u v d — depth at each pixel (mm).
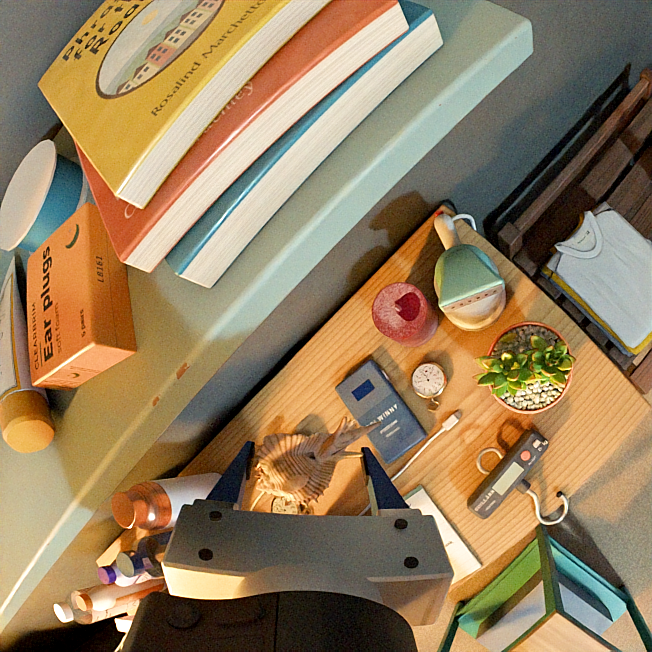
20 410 147
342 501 598
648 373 683
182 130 109
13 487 179
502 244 805
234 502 208
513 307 564
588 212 726
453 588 513
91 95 129
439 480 556
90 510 169
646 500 1002
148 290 157
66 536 171
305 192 139
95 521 668
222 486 221
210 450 695
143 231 117
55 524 160
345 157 136
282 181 132
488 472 511
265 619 109
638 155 1192
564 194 822
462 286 418
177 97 105
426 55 130
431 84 130
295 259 142
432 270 616
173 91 107
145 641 97
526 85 563
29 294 159
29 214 169
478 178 687
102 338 138
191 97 104
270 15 101
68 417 165
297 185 138
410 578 153
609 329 690
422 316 530
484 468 537
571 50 562
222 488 219
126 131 111
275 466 254
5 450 187
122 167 107
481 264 419
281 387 668
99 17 154
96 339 135
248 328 153
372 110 134
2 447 189
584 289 702
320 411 638
